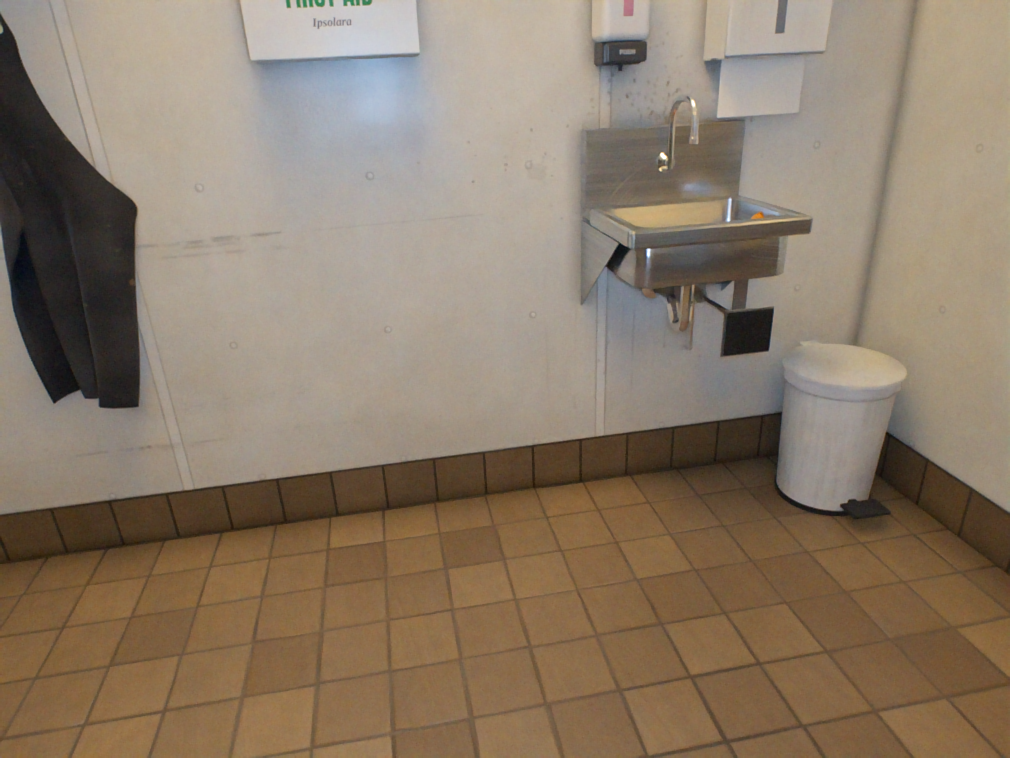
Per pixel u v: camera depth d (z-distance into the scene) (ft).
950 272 5.766
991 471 5.589
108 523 6.317
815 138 6.102
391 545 6.249
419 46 4.832
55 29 4.792
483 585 5.699
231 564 6.114
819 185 6.287
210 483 6.370
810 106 5.979
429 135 5.510
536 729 4.412
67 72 4.904
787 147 6.088
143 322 5.686
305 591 5.731
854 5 5.706
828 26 5.332
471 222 5.847
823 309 6.818
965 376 5.736
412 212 5.726
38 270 5.095
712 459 7.275
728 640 5.022
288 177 5.445
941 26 5.574
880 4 5.741
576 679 4.767
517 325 6.297
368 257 5.808
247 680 4.896
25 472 6.011
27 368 5.665
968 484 5.834
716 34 5.395
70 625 5.491
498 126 5.578
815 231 6.464
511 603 5.482
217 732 4.504
